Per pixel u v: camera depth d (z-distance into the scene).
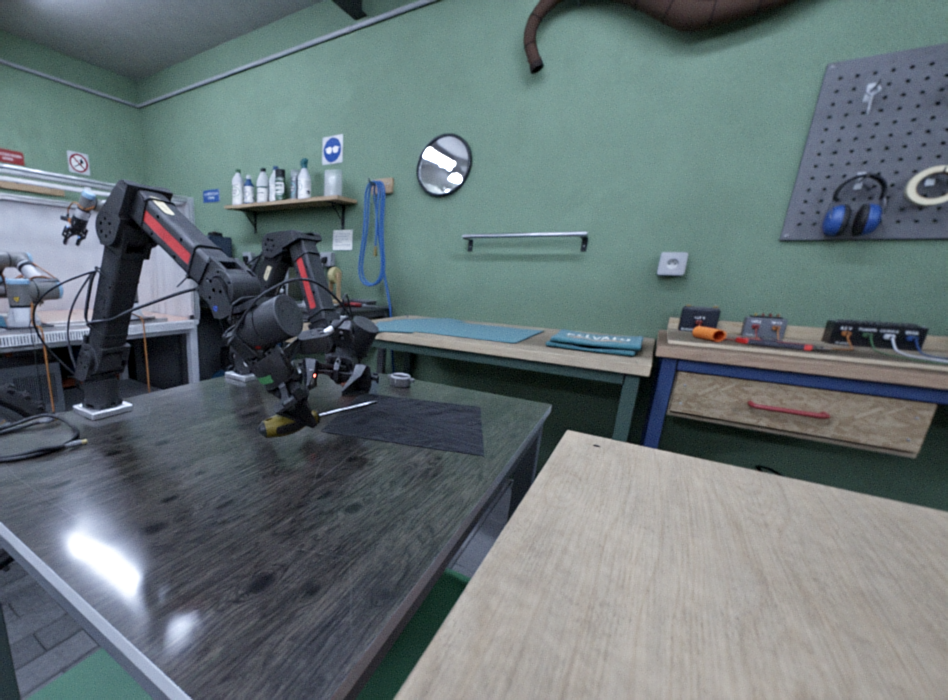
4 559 1.385
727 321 1.657
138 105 3.654
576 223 1.938
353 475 0.643
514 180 2.057
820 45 1.431
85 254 2.932
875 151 1.394
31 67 3.069
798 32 1.454
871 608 0.278
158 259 2.757
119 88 3.554
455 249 2.288
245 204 2.875
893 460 1.503
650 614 0.267
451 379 2.438
